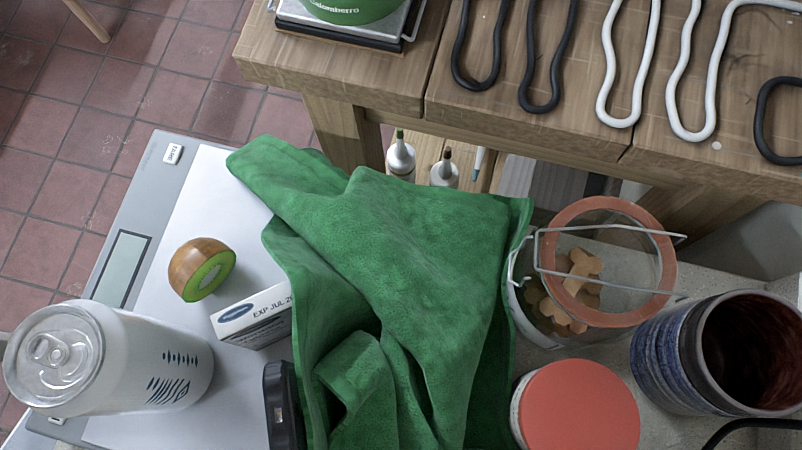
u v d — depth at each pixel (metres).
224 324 0.374
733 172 0.432
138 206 0.507
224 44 1.533
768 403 0.399
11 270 1.346
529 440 0.378
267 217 0.498
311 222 0.441
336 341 0.437
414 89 0.452
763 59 0.454
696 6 0.463
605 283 0.354
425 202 0.484
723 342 0.488
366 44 0.459
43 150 1.444
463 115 0.459
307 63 0.462
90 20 1.464
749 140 0.432
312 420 0.352
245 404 0.449
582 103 0.445
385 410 0.394
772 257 0.546
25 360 0.304
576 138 0.446
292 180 0.488
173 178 0.515
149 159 0.521
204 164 0.515
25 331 0.309
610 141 0.437
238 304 0.378
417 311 0.417
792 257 0.513
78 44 1.544
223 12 1.564
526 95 0.448
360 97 0.477
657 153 0.435
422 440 0.402
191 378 0.408
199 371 0.421
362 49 0.465
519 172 0.938
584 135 0.439
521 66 0.457
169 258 0.488
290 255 0.408
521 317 0.444
